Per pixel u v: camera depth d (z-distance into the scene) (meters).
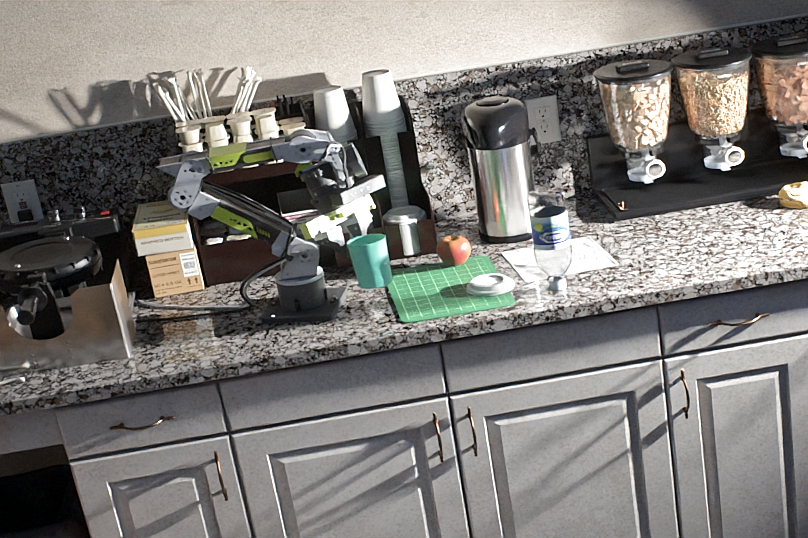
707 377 2.983
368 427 2.919
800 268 2.887
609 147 3.383
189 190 2.869
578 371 2.950
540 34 3.308
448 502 3.008
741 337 2.951
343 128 3.209
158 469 2.893
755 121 3.405
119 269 2.961
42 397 2.782
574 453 3.003
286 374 2.852
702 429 3.028
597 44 3.334
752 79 3.394
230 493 2.934
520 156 3.155
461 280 3.045
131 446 2.867
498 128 3.073
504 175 3.157
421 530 3.025
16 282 2.886
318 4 3.217
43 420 2.838
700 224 3.174
